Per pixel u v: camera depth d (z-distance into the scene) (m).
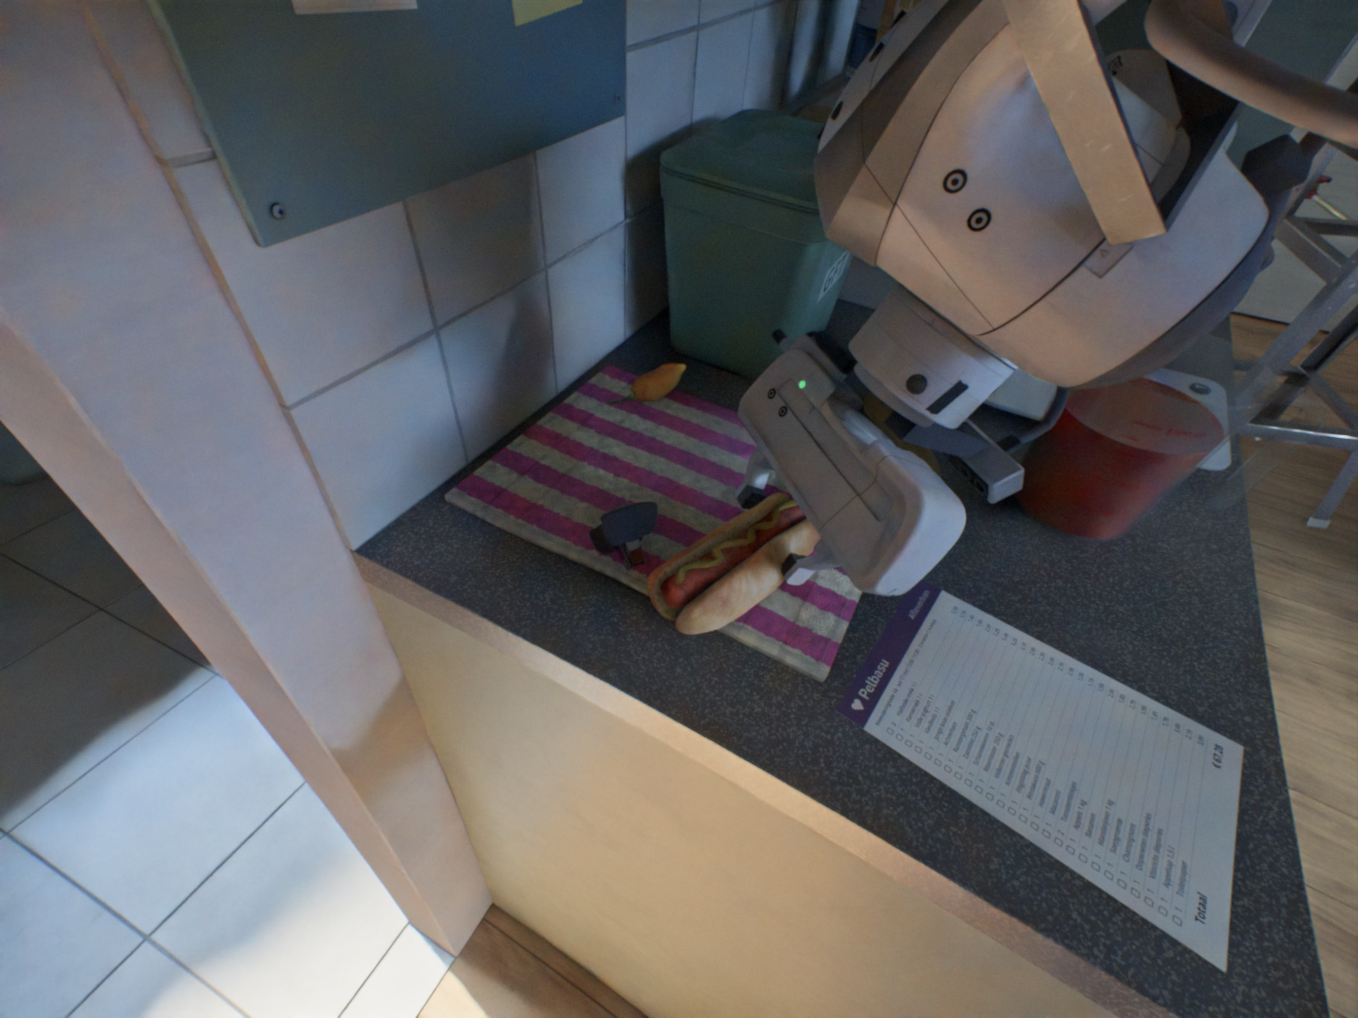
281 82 0.328
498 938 1.107
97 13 0.273
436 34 0.389
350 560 0.503
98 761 1.268
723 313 0.659
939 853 0.375
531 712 0.530
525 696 0.515
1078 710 0.448
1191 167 0.250
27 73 0.269
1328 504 1.963
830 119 0.284
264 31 0.315
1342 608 1.789
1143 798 0.410
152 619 1.478
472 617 0.467
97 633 1.448
